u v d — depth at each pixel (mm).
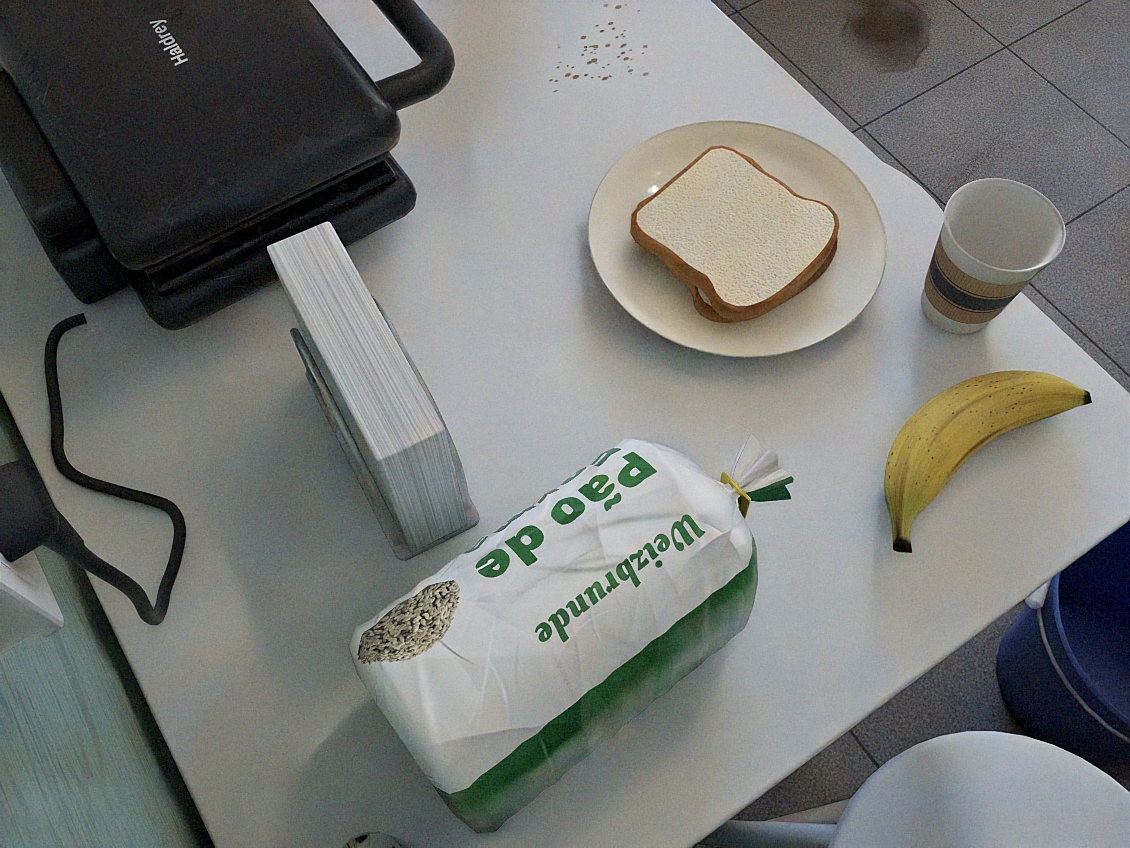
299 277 536
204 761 546
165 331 673
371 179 667
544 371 657
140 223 579
